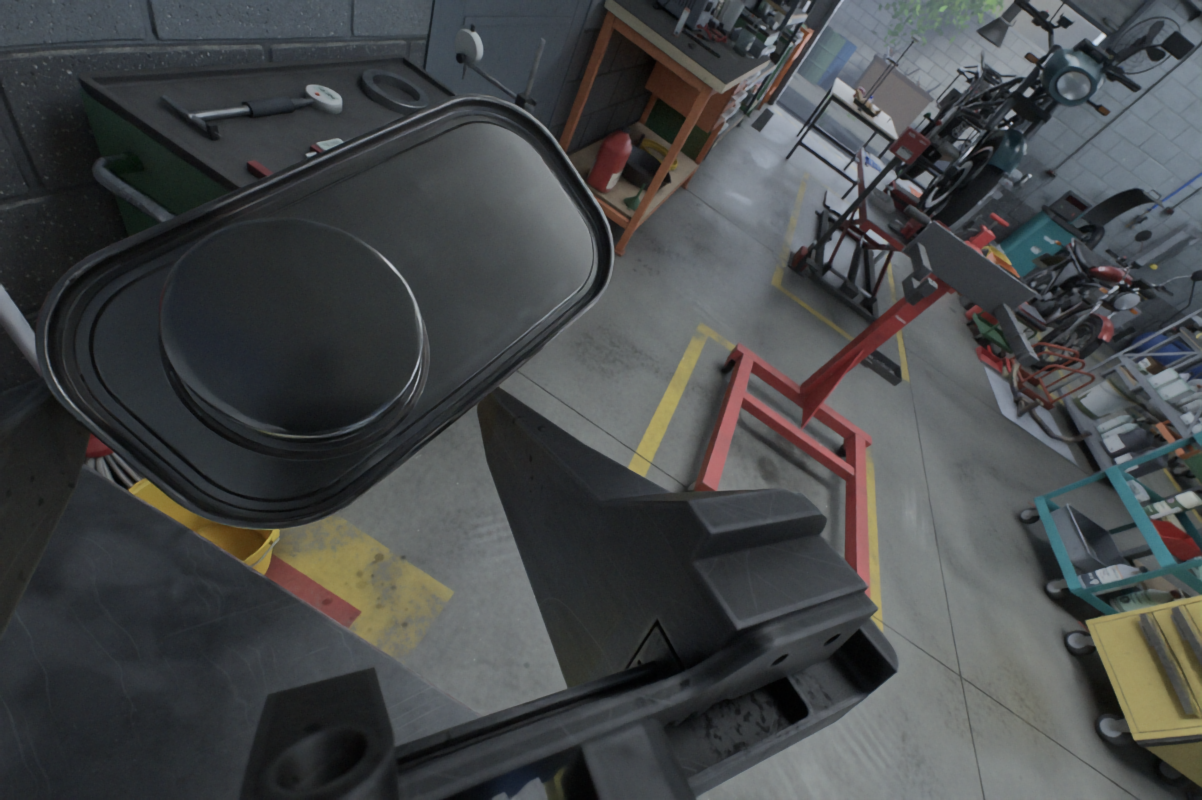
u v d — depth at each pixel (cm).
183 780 26.4
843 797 136.1
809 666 7.9
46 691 26.3
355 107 94.2
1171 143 603.1
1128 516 360.2
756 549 7.4
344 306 8.4
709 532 6.5
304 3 91.9
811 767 137.0
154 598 30.1
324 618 33.2
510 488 11.4
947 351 407.5
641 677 7.3
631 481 9.4
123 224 87.5
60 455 8.2
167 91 74.3
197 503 8.5
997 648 204.5
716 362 239.0
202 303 7.5
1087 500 345.0
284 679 30.5
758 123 609.7
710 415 211.8
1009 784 165.0
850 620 7.0
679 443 192.3
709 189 383.8
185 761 26.9
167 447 8.5
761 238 370.4
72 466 8.5
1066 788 175.3
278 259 8.0
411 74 112.3
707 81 197.1
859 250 402.2
